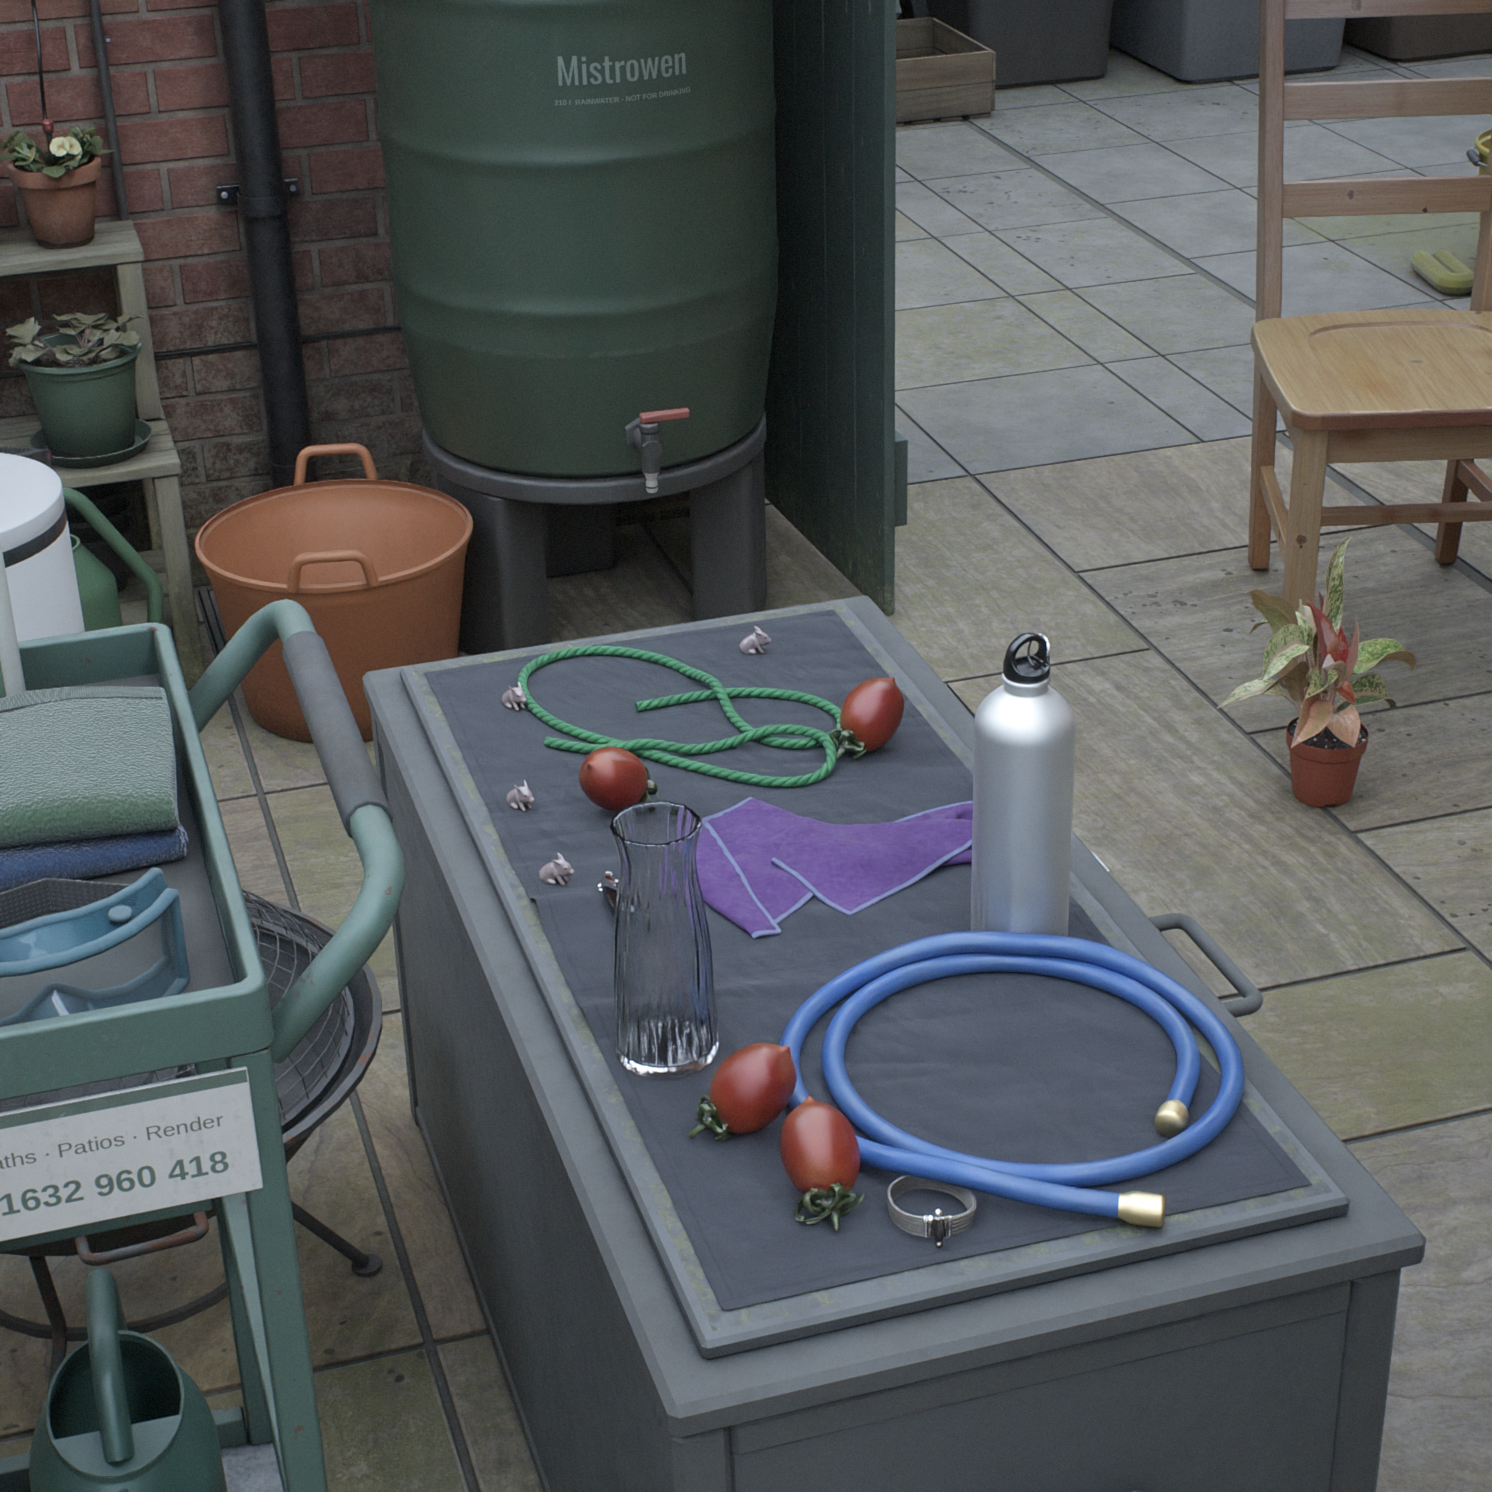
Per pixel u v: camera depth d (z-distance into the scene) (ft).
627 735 8.211
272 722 12.288
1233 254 18.652
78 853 5.403
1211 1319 5.961
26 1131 4.827
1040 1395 5.922
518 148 11.478
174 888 5.407
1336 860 11.080
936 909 7.237
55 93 12.618
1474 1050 9.809
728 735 8.194
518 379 12.012
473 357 12.052
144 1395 6.843
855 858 7.391
